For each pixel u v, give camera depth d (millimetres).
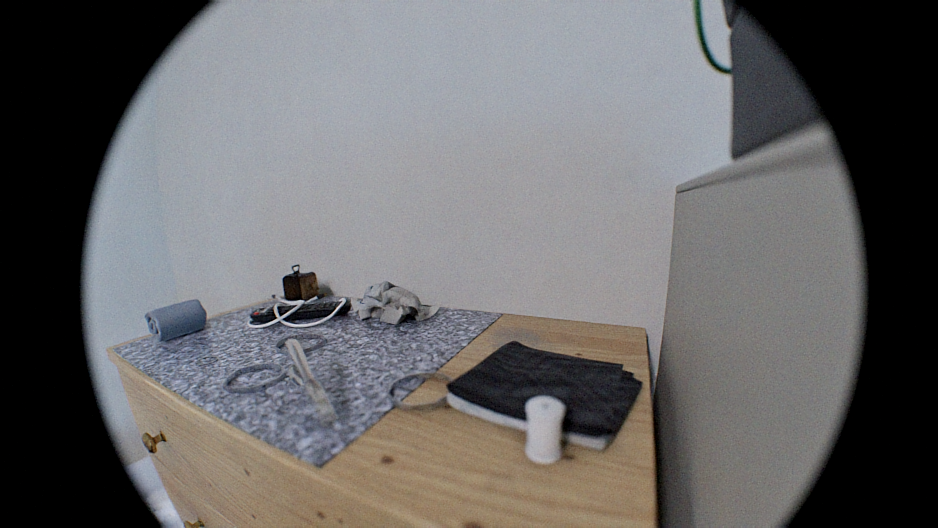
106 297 965
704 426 212
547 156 545
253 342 507
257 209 877
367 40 628
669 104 455
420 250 688
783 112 133
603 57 475
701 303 263
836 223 80
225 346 491
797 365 101
